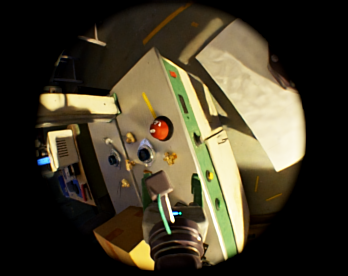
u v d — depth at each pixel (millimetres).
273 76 341
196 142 405
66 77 3097
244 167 931
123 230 369
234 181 643
